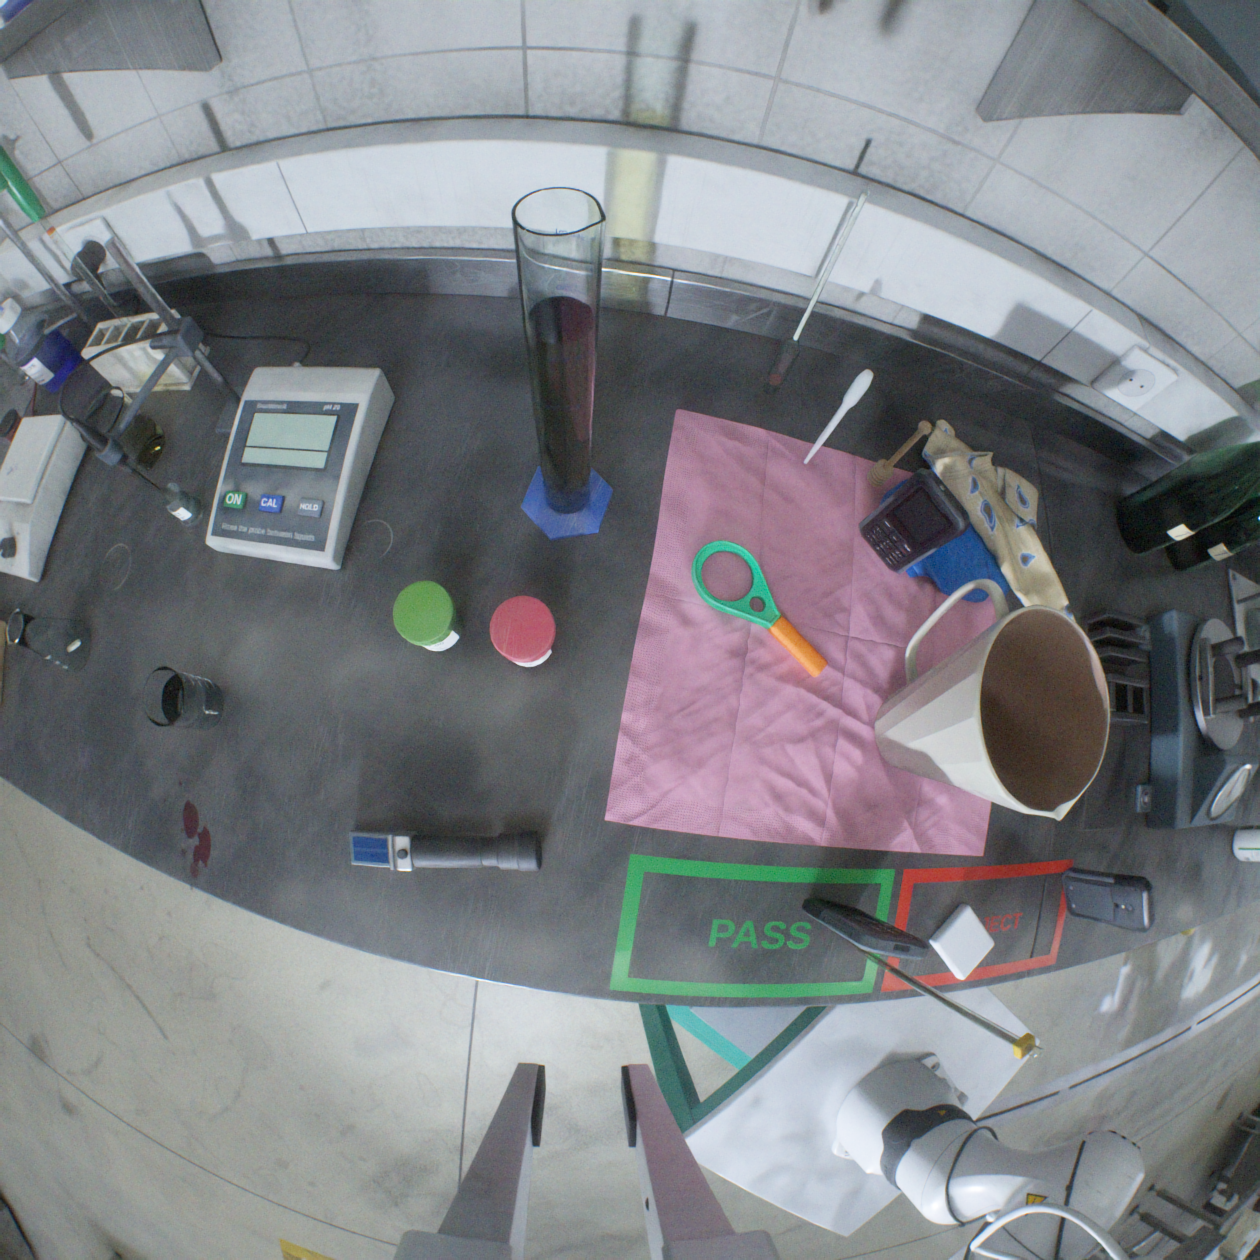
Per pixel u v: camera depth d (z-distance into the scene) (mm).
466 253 515
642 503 519
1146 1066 1101
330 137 345
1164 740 473
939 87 255
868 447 555
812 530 524
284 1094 1019
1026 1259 145
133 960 1059
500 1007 1164
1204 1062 1067
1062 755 324
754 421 551
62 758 410
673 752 467
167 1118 908
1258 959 1199
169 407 518
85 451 498
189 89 260
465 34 271
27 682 423
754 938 432
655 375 556
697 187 374
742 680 485
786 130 340
